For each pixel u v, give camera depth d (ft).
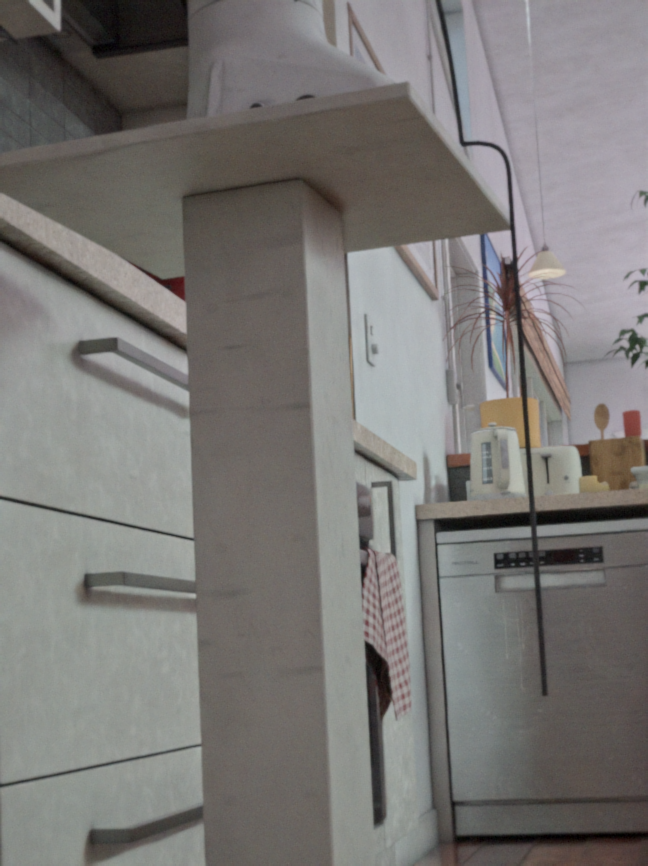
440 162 3.631
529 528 13.037
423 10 16.502
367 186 3.788
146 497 5.171
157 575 5.216
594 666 12.734
